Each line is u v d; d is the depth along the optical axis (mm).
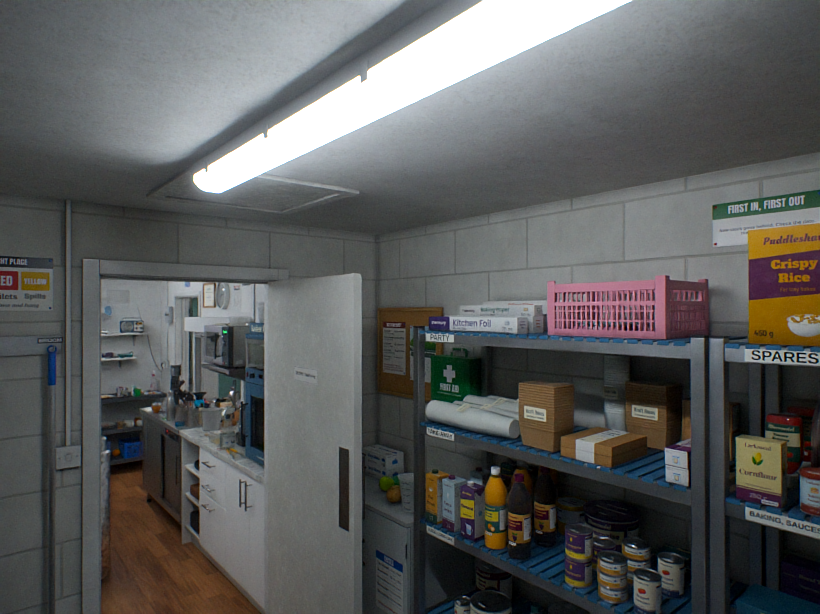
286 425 2568
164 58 964
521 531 1831
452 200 2210
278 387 2634
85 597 2202
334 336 2234
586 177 1831
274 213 2411
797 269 1239
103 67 999
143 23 846
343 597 2177
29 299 2095
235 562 3371
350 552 2138
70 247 2172
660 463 1606
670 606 1549
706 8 807
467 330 2039
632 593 1633
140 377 6584
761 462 1266
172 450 4498
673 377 1854
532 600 2314
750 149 1515
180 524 4593
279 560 2623
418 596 2200
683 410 1737
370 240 3156
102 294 6323
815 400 1544
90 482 2215
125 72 1020
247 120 1278
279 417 2625
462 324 2060
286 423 2568
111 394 6302
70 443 2183
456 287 2677
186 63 983
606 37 892
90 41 903
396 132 1366
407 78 871
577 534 1655
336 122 1059
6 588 2046
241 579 3297
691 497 1373
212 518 3687
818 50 938
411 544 2323
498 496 1914
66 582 2171
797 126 1326
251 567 3182
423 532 2216
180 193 2039
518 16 692
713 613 1332
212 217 2558
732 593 1619
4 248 2047
